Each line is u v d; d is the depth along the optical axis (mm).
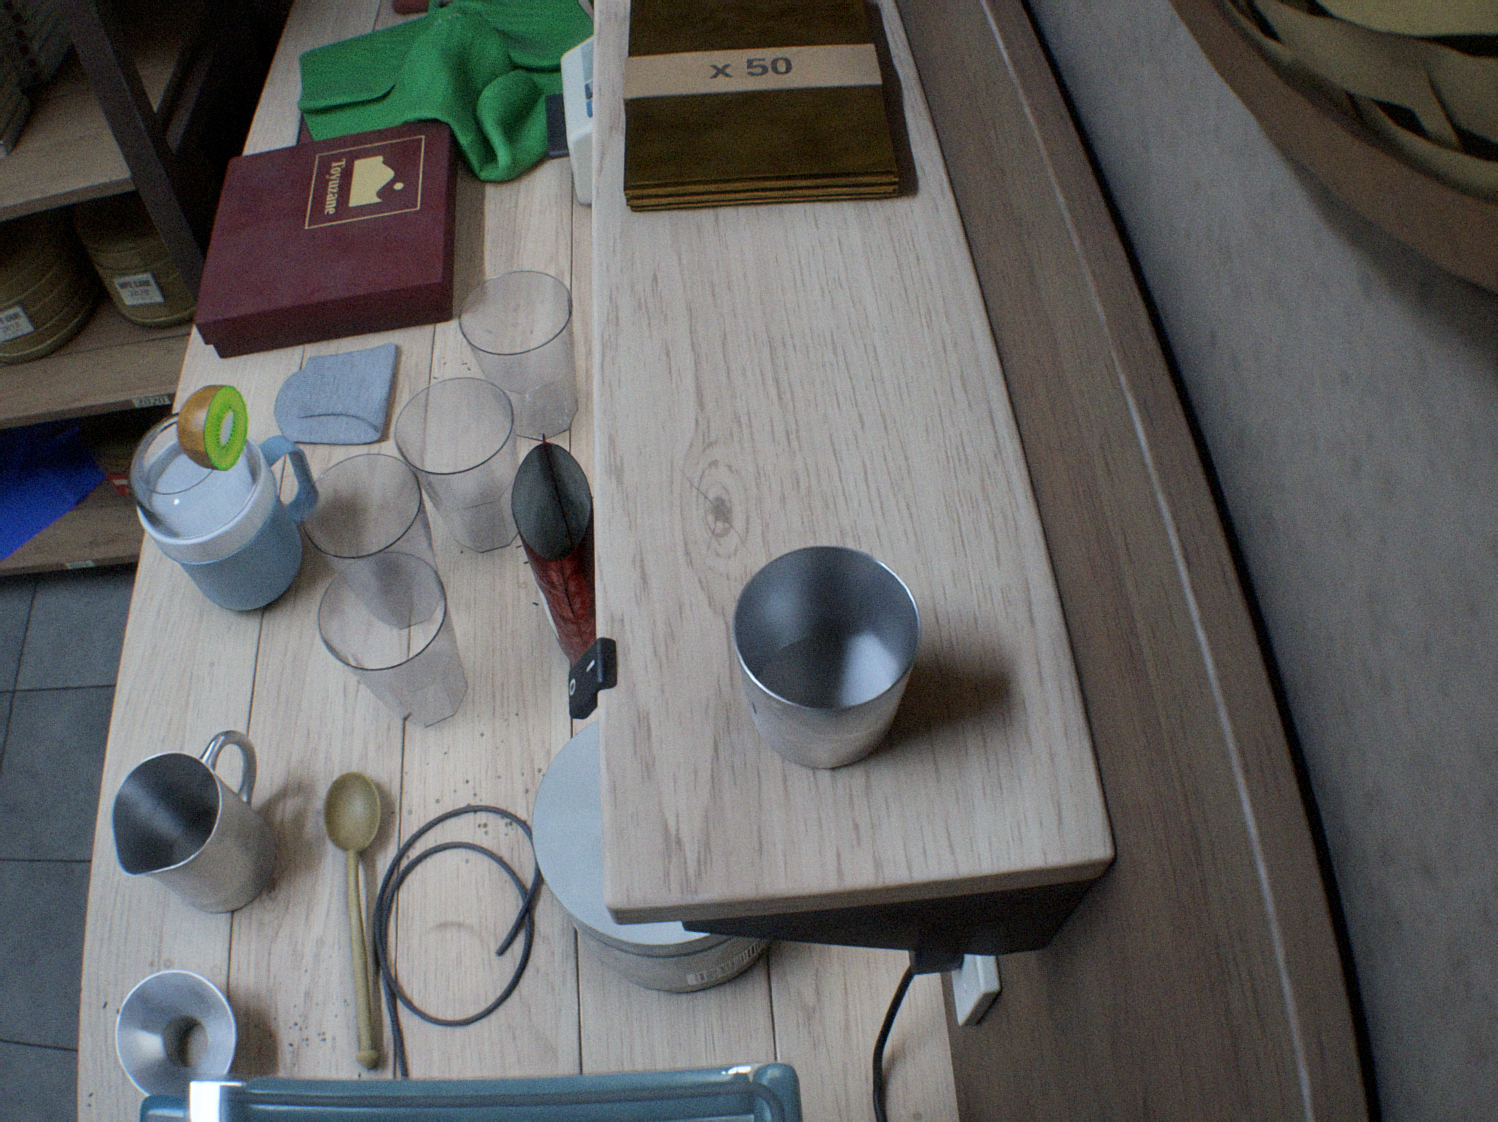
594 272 485
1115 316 329
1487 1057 182
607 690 387
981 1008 570
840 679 381
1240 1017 257
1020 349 423
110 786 823
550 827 667
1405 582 219
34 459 1916
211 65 1343
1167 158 321
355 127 1177
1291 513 270
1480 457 188
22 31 1249
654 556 412
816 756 359
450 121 1100
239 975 749
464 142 1115
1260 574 291
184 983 711
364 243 1027
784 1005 733
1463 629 198
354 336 1042
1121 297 333
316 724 846
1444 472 201
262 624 892
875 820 361
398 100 1157
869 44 535
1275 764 258
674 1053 720
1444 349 196
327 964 754
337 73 1256
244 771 789
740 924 380
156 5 1395
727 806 365
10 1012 1535
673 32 547
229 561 826
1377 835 234
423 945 760
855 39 539
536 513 817
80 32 1024
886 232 490
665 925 636
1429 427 205
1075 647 386
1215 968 273
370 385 999
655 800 367
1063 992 425
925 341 458
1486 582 189
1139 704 325
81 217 1443
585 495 799
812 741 348
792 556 353
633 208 499
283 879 785
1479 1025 187
